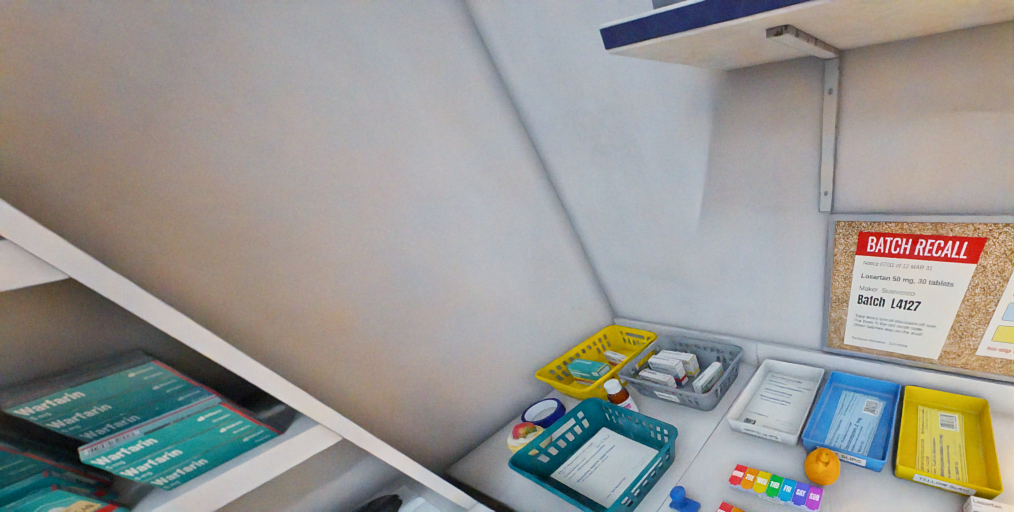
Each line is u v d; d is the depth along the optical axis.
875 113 0.450
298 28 0.430
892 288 0.595
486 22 0.575
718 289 0.778
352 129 0.486
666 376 0.788
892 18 0.294
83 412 0.317
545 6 0.522
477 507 0.549
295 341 0.480
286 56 0.426
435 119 0.564
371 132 0.503
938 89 0.411
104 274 0.259
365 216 0.516
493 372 0.734
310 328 0.490
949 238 0.506
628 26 0.291
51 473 0.295
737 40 0.314
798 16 0.259
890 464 0.604
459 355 0.668
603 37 0.305
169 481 0.320
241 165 0.414
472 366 0.694
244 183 0.418
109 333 0.360
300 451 0.373
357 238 0.513
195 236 0.397
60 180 0.329
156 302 0.280
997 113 0.405
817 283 0.663
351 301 0.521
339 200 0.489
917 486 0.565
